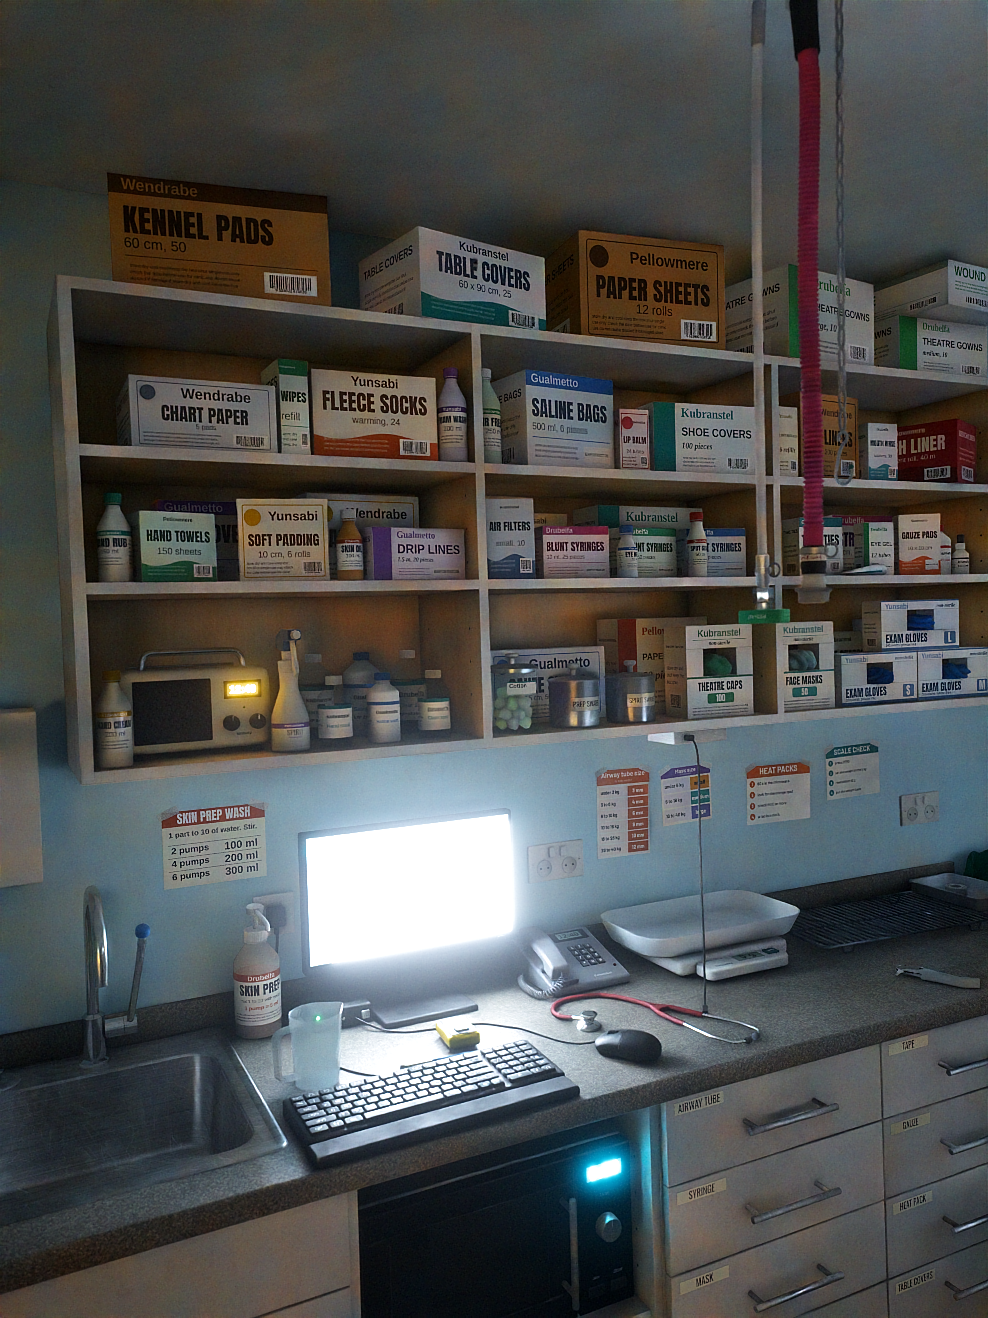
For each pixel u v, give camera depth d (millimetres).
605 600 2423
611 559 2175
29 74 1522
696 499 2480
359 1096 1651
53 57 1479
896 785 2858
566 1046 1883
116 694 1685
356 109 1641
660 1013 2003
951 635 2517
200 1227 1404
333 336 1916
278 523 1827
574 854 2396
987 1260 2116
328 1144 1523
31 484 1886
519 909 2345
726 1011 2028
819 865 2739
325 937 2016
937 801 2915
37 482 1890
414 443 1907
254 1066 1842
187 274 1726
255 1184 1454
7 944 1883
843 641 2558
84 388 1915
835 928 2541
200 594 1782
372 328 1872
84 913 1858
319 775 2133
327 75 1540
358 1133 1552
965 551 2534
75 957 1934
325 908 2015
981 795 3006
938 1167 2051
